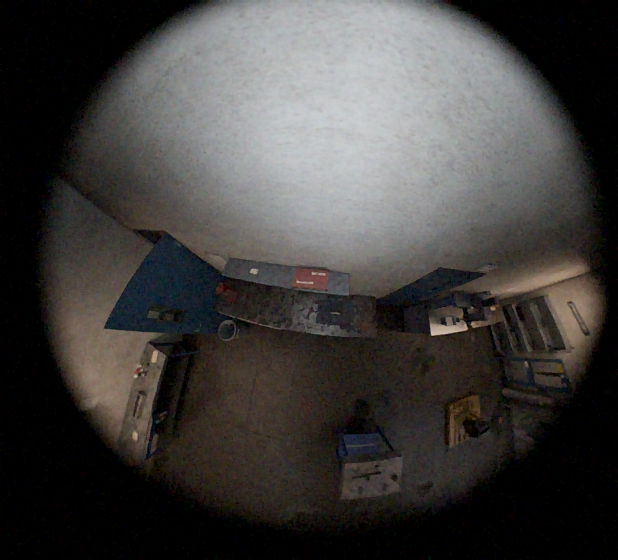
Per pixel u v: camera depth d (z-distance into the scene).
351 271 1.223
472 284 1.246
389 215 0.578
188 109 0.190
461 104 0.141
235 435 1.048
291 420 1.384
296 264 1.223
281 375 1.870
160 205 0.584
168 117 0.187
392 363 2.039
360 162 0.384
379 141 0.308
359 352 2.194
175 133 0.243
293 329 1.689
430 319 1.824
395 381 1.819
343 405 1.594
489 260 0.718
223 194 0.544
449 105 0.157
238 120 0.262
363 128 0.282
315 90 0.203
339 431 1.222
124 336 0.767
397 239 0.726
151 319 0.756
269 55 0.120
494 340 1.911
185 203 0.587
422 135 0.254
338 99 0.220
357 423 1.377
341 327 1.634
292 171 0.443
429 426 1.158
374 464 0.595
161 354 1.091
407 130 0.256
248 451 0.906
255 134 0.311
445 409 1.302
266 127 0.293
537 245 0.397
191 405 1.170
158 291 0.876
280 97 0.217
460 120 0.176
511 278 0.942
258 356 2.024
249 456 0.849
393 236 0.708
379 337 2.364
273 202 0.592
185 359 1.516
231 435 1.031
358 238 0.774
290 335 2.333
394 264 1.005
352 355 2.161
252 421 1.276
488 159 0.222
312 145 0.350
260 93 0.202
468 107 0.139
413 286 1.457
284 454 0.970
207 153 0.346
